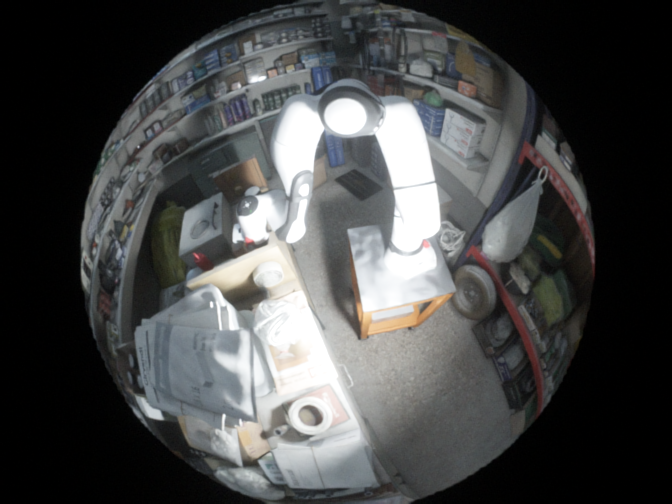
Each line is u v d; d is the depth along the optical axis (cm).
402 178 44.8
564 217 78.4
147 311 134.1
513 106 58.2
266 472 25.4
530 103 30.3
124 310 77.9
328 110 28.5
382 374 121.4
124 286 85.9
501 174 100.7
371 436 65.7
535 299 85.0
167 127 119.1
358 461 27.5
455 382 109.4
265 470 25.9
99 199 70.3
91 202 50.0
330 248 177.8
